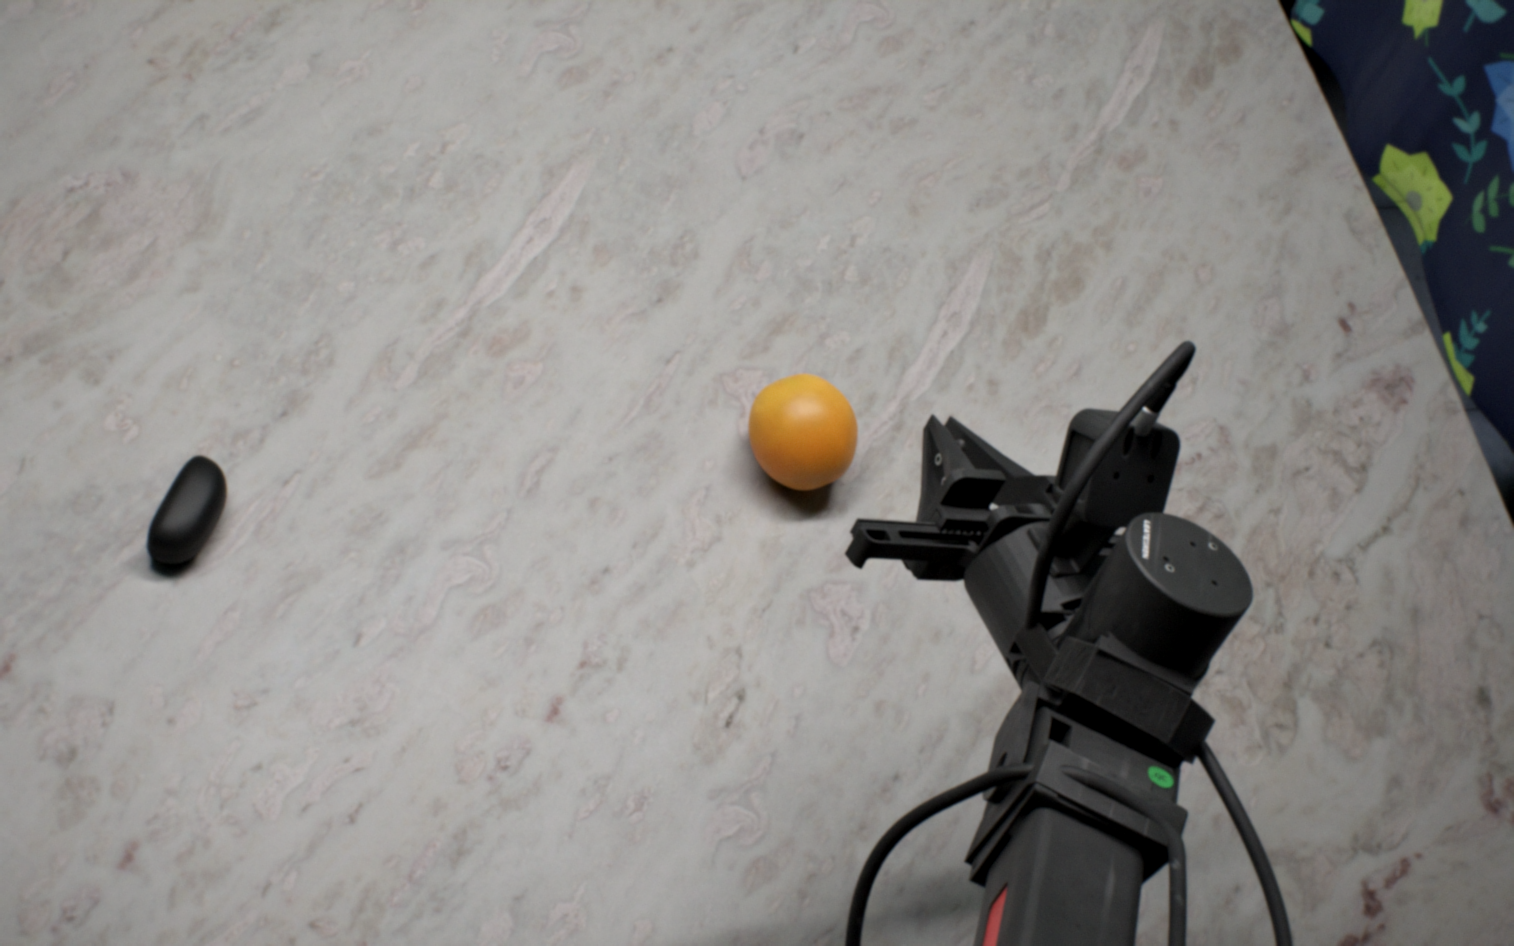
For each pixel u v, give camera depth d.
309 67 1.251
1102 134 1.419
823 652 1.140
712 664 1.116
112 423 1.086
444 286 1.194
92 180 1.162
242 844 0.987
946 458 0.947
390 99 1.256
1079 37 1.466
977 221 1.341
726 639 1.127
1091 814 0.763
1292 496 1.297
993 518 0.900
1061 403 1.281
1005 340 1.294
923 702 1.141
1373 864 1.169
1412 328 1.411
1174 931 0.714
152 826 0.978
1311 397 1.347
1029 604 0.844
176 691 1.018
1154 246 1.376
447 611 1.087
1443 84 1.389
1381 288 1.423
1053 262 1.341
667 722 1.090
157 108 1.202
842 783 1.101
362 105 1.247
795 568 1.163
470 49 1.295
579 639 1.101
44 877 0.947
